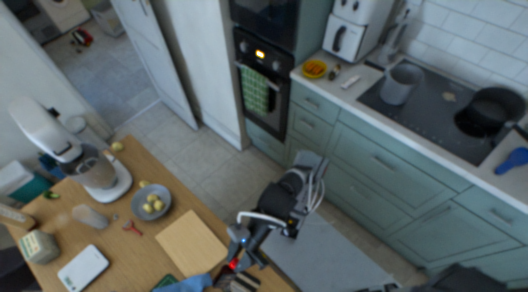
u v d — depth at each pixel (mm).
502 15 842
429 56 1076
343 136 1235
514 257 1004
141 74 2686
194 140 2259
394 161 1106
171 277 826
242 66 1333
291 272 837
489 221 972
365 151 1198
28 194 1983
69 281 836
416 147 960
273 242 884
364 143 1161
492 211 918
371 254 1718
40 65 1661
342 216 1845
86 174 795
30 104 693
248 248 412
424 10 981
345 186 1527
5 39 1470
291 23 977
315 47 1168
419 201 1171
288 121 1477
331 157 1418
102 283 842
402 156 1056
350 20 979
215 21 1218
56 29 3038
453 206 1045
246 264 442
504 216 913
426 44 1054
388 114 1005
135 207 916
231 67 1423
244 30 1229
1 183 1815
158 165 1016
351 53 1071
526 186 840
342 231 1800
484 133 931
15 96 1681
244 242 407
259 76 1291
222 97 1728
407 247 1497
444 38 997
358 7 927
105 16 2769
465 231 1097
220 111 1916
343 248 853
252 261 420
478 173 875
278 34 1061
